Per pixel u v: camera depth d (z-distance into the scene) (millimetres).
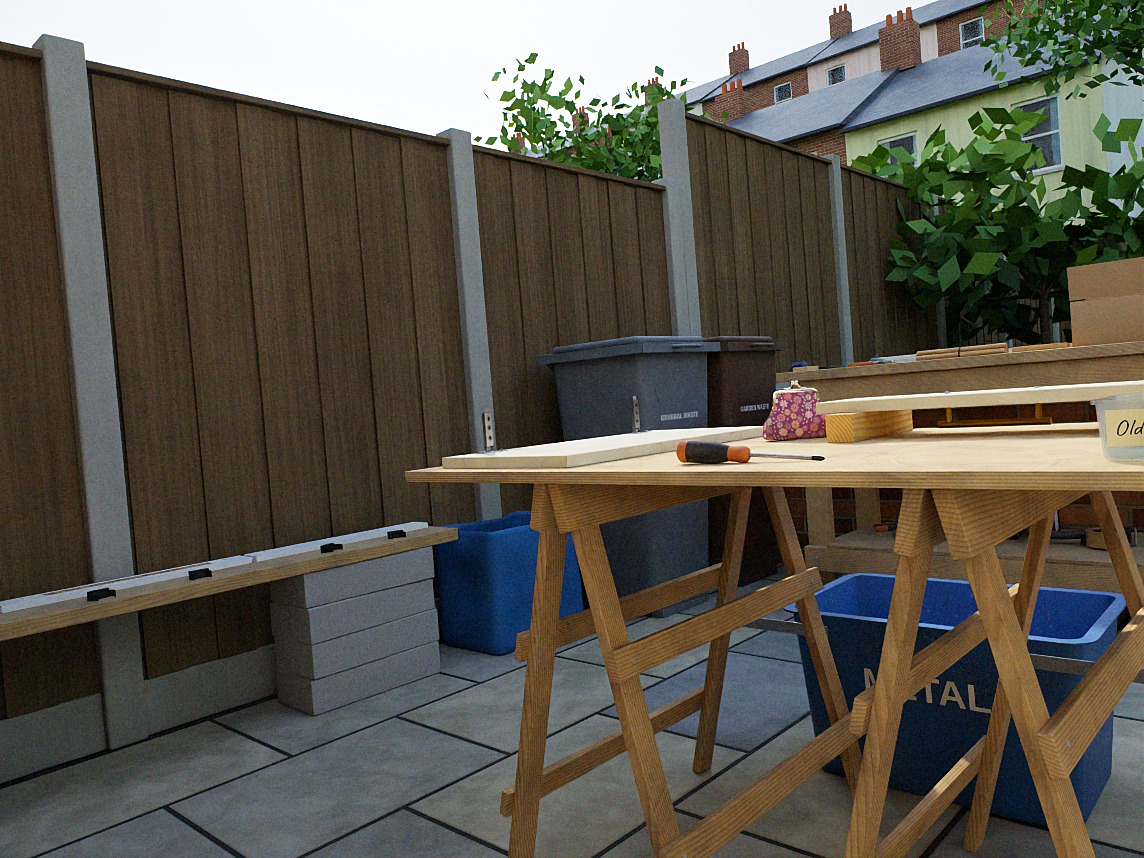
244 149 2581
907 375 2844
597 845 1568
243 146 2579
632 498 1360
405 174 3015
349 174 2860
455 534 2738
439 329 3100
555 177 3579
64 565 2195
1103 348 2440
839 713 1603
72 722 2183
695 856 1212
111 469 2250
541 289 3508
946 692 1588
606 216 3829
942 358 2820
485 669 2670
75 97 2220
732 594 1768
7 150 2136
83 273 2218
